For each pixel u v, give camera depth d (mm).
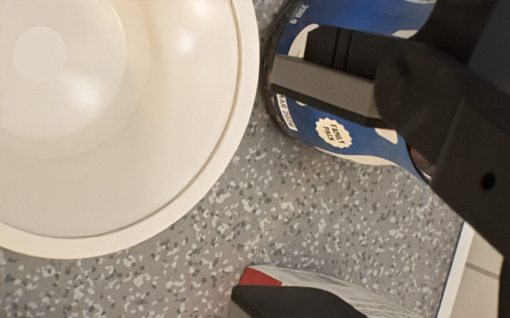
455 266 537
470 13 130
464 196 112
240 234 443
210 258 436
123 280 411
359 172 478
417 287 526
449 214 527
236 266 446
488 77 132
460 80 123
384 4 388
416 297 528
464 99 114
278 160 446
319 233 473
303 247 468
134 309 418
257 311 171
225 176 430
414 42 134
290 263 466
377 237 498
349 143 400
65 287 395
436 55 130
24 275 383
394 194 497
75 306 400
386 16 382
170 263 423
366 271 499
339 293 433
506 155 106
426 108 129
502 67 132
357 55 155
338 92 151
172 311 431
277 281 429
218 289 443
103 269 404
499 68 132
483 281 525
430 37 138
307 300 182
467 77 124
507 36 129
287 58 168
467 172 112
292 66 166
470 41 130
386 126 145
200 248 431
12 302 382
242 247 446
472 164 111
